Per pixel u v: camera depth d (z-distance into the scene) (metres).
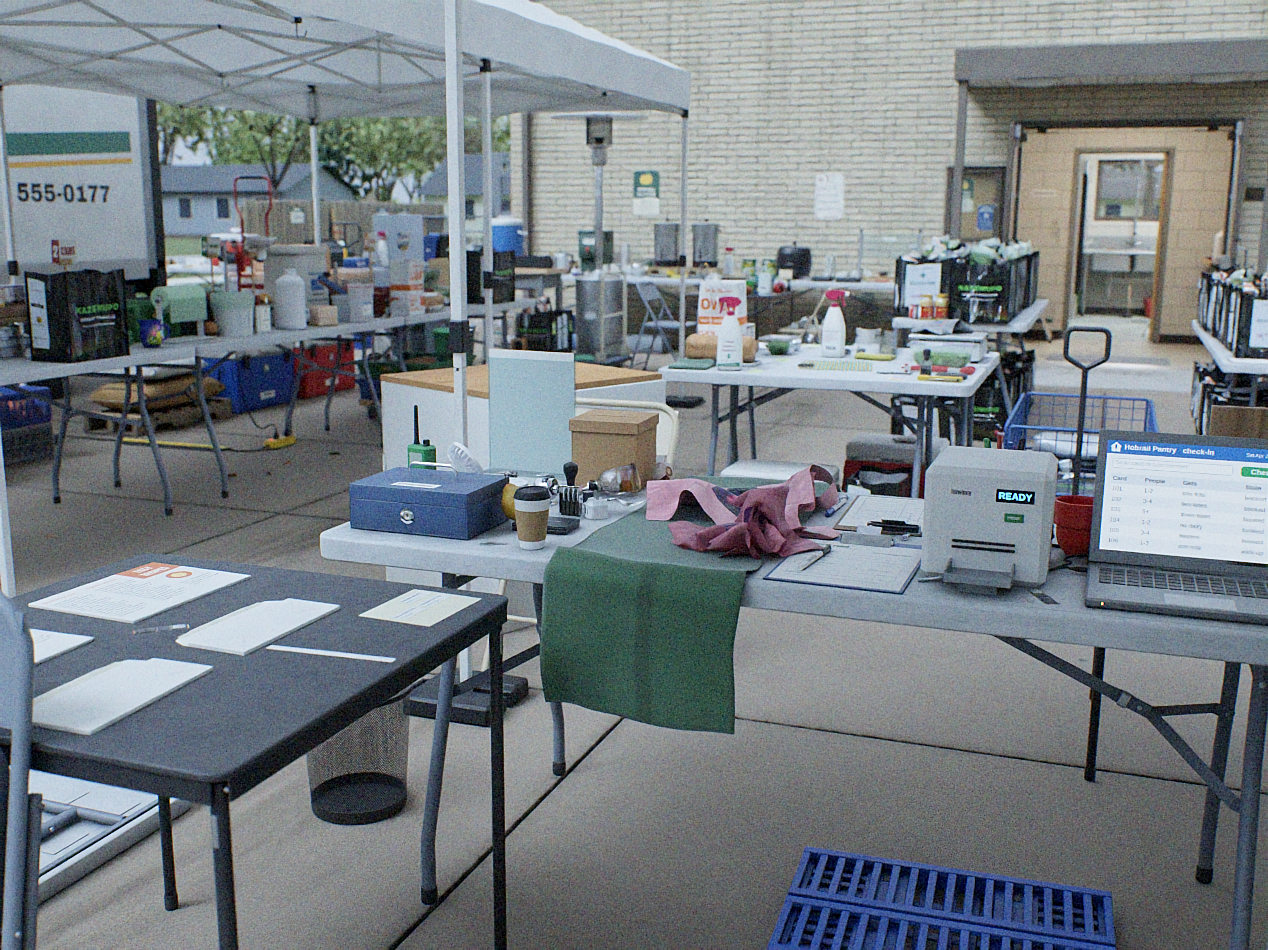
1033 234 14.278
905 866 2.596
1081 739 3.348
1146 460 2.168
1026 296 8.487
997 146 11.753
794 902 2.458
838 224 12.386
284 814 2.901
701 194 12.800
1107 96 11.356
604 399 3.901
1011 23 11.519
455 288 3.313
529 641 4.090
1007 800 2.995
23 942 1.545
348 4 4.887
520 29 6.279
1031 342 14.024
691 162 12.776
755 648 4.039
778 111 12.384
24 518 5.678
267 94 9.245
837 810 2.940
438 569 2.318
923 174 12.025
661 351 12.545
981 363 5.303
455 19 3.176
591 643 2.205
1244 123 10.209
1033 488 2.054
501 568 2.272
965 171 11.825
